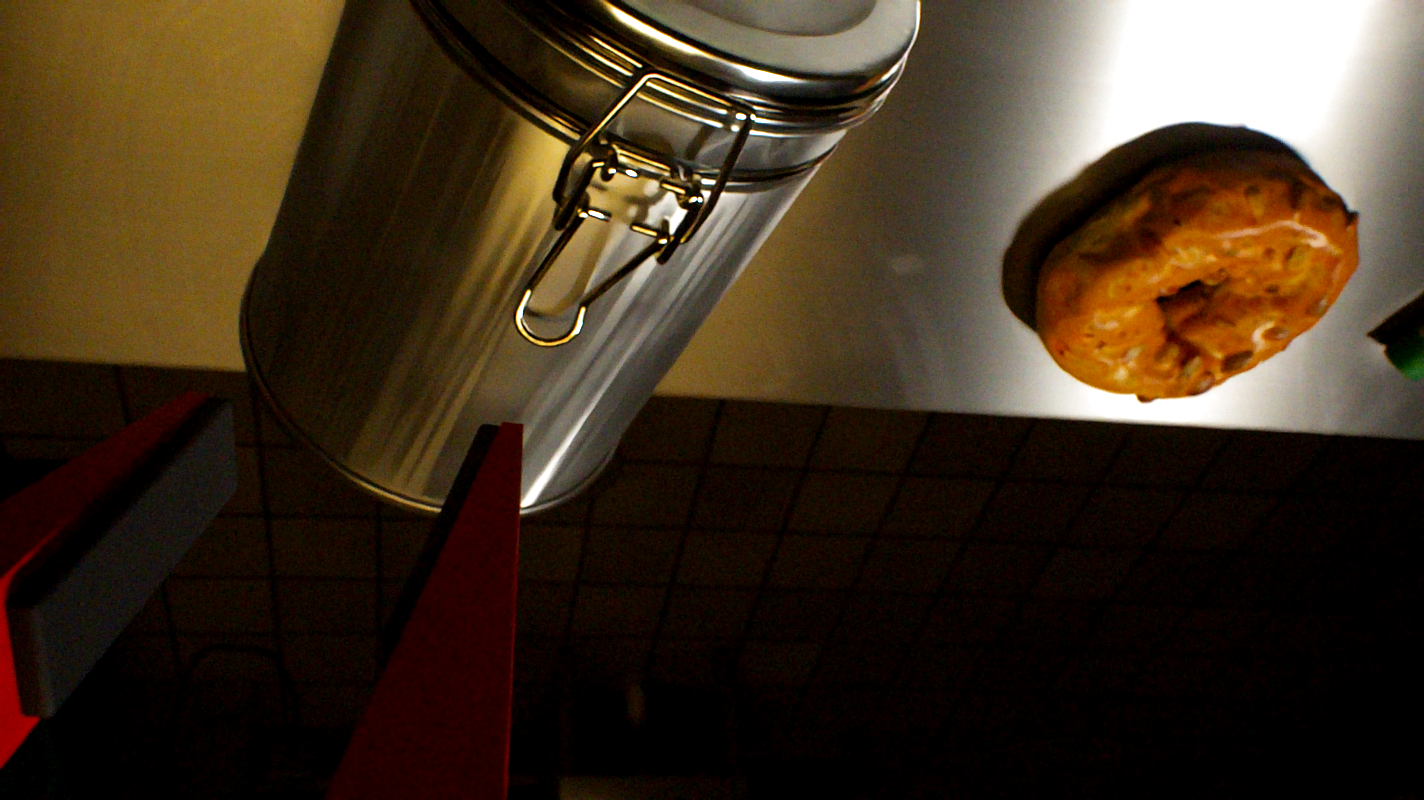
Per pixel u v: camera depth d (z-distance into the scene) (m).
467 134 0.219
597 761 2.351
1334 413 0.456
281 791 2.189
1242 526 2.051
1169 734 2.566
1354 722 2.579
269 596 1.960
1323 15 0.336
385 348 0.259
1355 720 2.573
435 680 0.076
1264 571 2.153
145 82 0.319
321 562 1.910
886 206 0.368
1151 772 2.686
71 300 0.367
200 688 2.102
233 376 1.608
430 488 0.287
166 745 2.029
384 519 1.848
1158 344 0.391
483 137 0.218
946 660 2.291
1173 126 0.357
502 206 0.226
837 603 2.124
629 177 0.218
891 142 0.351
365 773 0.068
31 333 0.375
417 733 0.071
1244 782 2.750
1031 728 2.507
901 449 1.836
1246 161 0.352
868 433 1.803
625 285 0.240
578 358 0.256
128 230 0.351
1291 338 0.393
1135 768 2.668
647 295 0.245
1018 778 2.664
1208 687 2.435
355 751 0.069
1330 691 2.478
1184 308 0.395
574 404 0.271
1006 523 1.994
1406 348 0.420
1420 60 0.349
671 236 0.218
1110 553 2.079
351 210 0.246
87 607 0.090
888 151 0.353
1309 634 2.316
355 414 0.275
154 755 2.015
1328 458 1.937
